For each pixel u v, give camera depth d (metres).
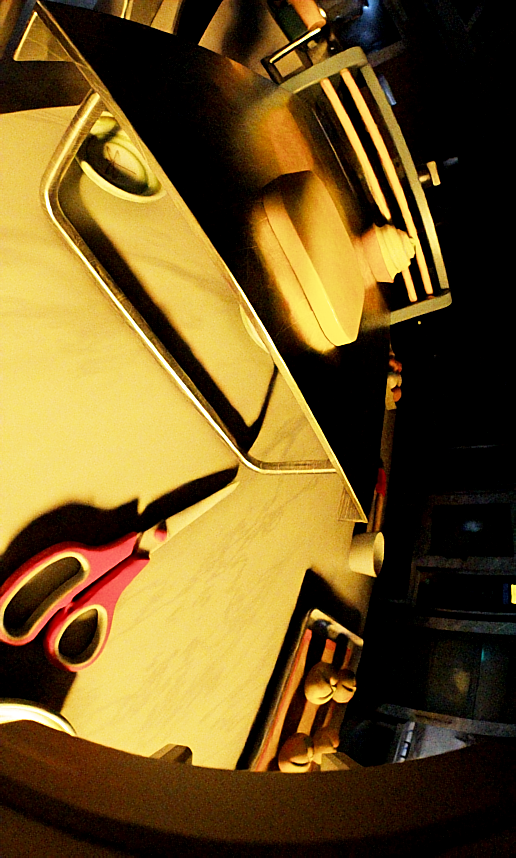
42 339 0.145
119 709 0.149
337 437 0.172
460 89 2.155
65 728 0.102
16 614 0.117
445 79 2.134
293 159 0.180
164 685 0.181
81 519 0.158
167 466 0.214
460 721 0.958
